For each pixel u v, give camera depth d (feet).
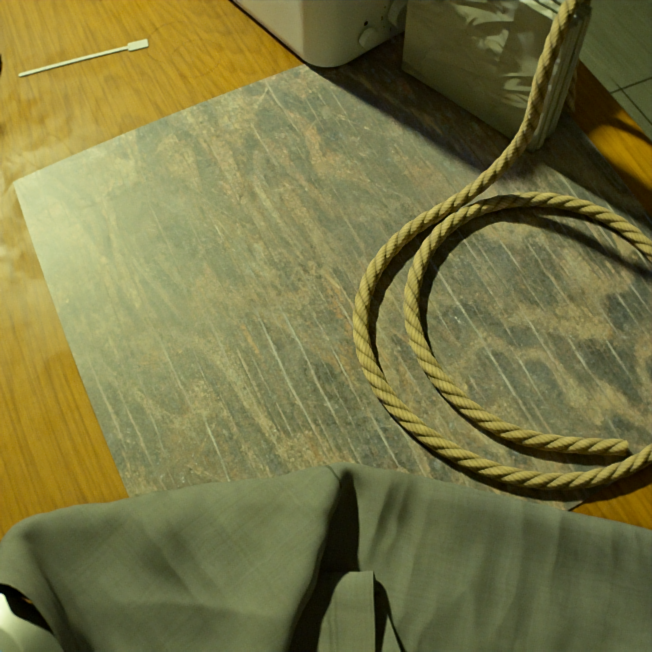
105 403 1.532
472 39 1.660
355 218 1.723
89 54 1.965
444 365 1.569
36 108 1.883
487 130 1.837
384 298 1.635
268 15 1.909
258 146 1.812
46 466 1.474
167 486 1.458
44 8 2.057
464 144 1.816
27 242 1.703
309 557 1.298
